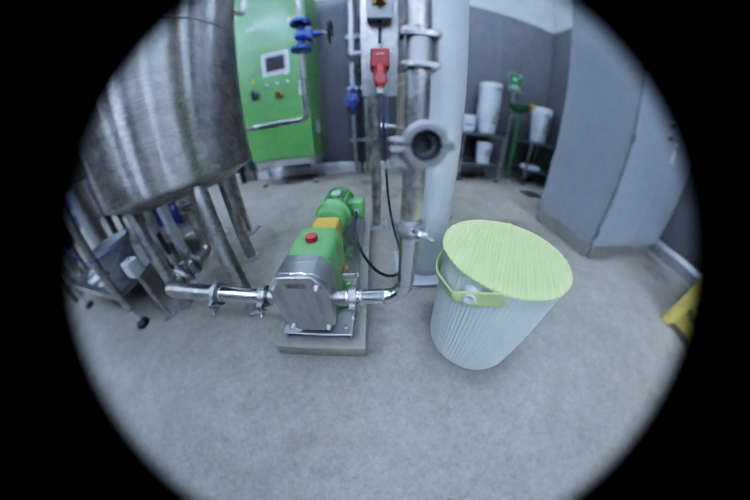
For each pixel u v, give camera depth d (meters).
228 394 0.448
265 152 2.010
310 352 0.578
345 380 0.529
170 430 0.302
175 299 0.741
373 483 0.302
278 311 0.738
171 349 0.527
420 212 0.364
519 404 0.428
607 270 0.877
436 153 0.249
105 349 0.418
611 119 0.628
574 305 0.701
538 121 2.000
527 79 1.926
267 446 0.350
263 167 2.119
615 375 0.403
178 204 0.916
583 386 0.416
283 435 0.382
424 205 0.701
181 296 0.480
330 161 2.652
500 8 1.371
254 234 1.269
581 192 0.968
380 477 0.314
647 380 0.330
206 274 0.910
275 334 0.650
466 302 0.382
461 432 0.393
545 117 1.912
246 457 0.314
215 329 0.638
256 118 1.776
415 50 0.203
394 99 2.183
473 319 0.421
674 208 0.722
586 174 0.905
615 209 0.766
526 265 0.398
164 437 0.277
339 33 1.677
